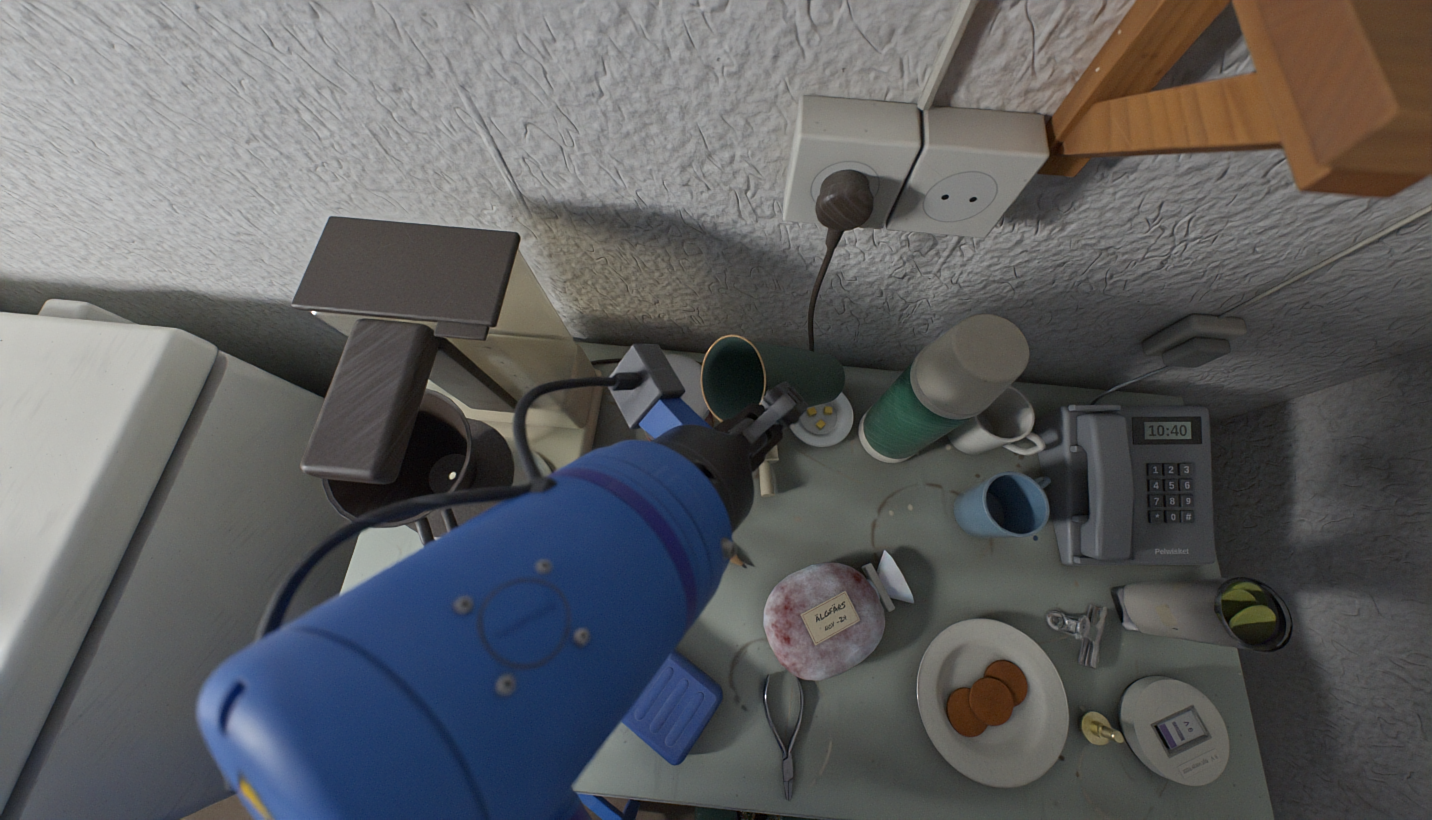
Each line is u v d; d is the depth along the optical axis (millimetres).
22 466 534
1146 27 262
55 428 549
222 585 672
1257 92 203
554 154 409
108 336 586
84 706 535
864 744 561
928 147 325
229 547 677
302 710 111
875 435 621
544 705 139
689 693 545
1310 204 386
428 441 460
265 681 115
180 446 615
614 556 178
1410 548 570
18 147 461
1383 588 590
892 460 652
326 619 134
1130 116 272
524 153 411
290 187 479
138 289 720
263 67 358
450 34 322
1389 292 473
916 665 588
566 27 311
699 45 314
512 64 338
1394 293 474
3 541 509
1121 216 415
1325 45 140
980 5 279
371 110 385
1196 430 617
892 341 656
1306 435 684
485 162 425
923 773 553
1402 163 136
